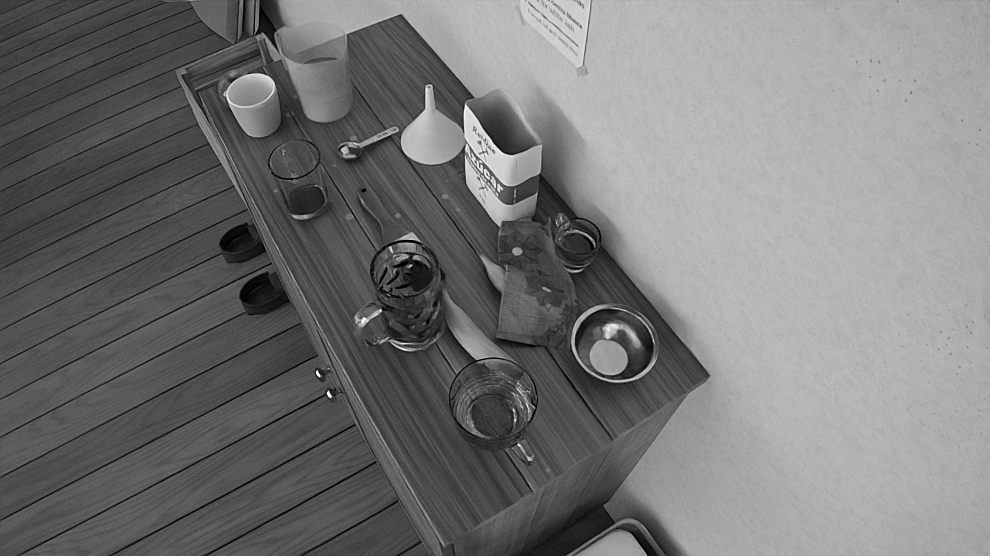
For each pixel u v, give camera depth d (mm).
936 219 509
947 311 537
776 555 1003
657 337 916
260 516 1661
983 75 419
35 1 2804
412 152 1135
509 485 857
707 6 628
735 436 959
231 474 1715
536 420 904
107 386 1831
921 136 489
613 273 1030
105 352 1886
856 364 670
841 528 816
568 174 1049
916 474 652
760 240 723
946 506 629
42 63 2565
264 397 1833
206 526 1640
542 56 949
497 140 1075
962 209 483
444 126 1118
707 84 683
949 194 488
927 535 671
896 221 548
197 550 1607
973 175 462
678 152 781
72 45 2623
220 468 1722
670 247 890
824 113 566
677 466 1187
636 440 1093
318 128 1176
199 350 1901
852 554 816
